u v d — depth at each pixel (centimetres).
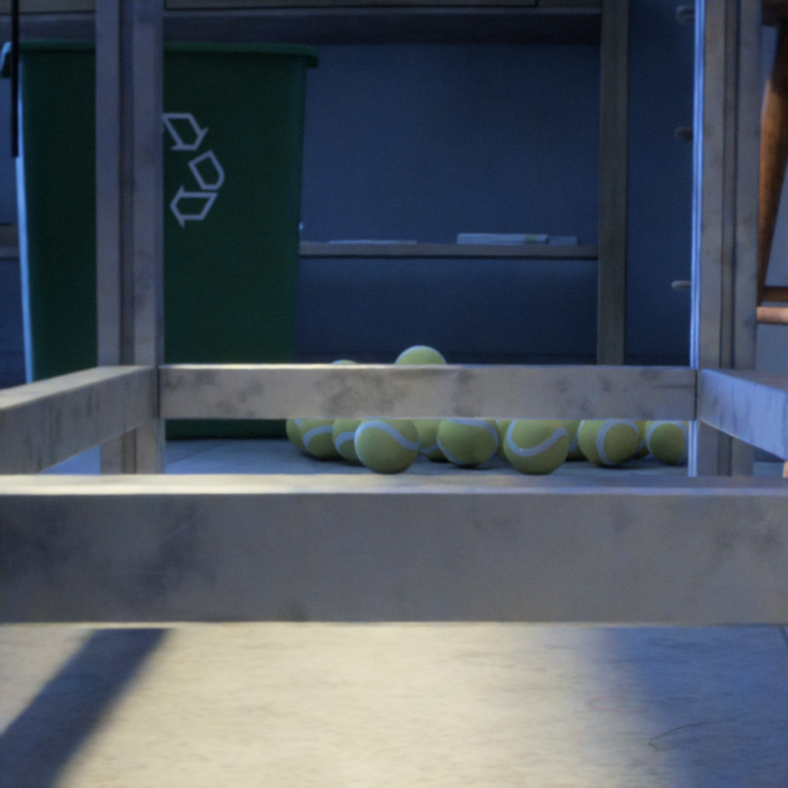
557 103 383.4
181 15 331.6
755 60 133.6
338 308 391.9
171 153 248.6
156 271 133.7
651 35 380.4
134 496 50.6
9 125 387.1
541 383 136.8
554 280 389.6
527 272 389.5
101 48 130.3
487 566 51.6
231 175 251.4
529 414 137.1
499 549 51.5
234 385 135.3
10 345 395.1
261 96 250.2
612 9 328.6
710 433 138.1
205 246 252.4
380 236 389.1
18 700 93.1
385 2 329.9
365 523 51.1
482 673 101.2
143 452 135.5
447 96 383.8
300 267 390.7
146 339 134.1
